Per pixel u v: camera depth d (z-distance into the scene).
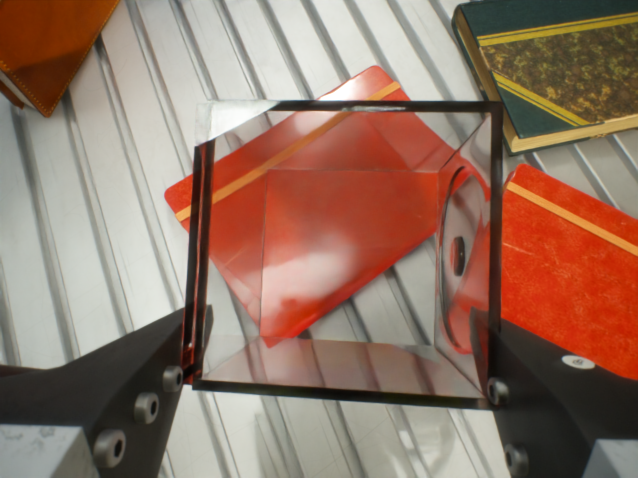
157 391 0.100
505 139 0.371
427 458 0.292
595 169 0.370
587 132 0.373
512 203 0.338
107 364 0.092
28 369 0.168
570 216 0.336
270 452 0.289
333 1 0.419
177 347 0.113
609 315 0.312
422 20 0.415
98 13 0.385
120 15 0.403
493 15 0.389
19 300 0.315
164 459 0.296
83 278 0.322
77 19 0.363
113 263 0.339
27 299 0.315
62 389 0.082
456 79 0.394
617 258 0.327
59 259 0.326
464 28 0.399
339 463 0.289
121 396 0.083
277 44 0.400
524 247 0.327
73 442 0.068
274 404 0.310
